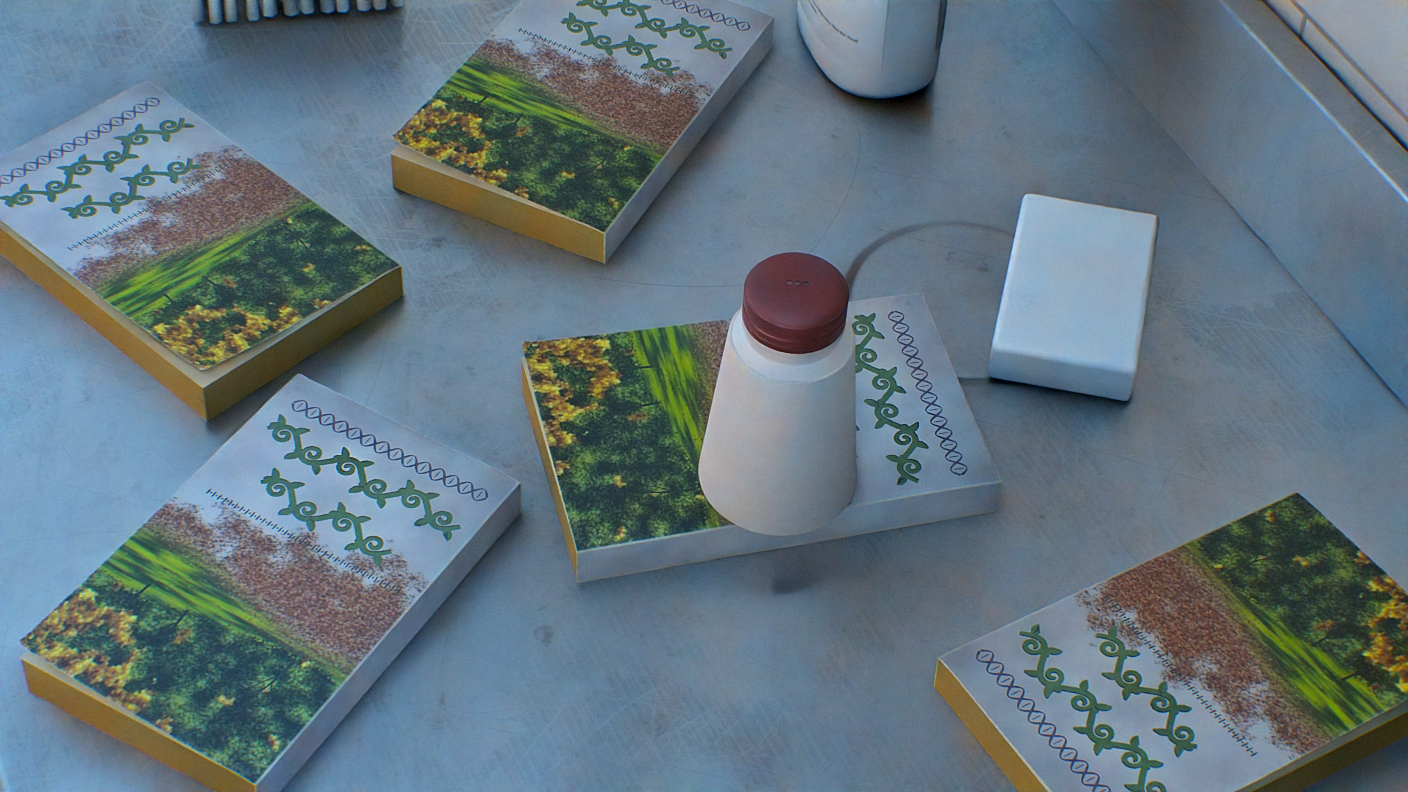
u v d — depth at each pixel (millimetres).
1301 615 1024
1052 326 1131
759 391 998
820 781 990
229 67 1263
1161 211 1215
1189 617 1024
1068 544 1075
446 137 1195
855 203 1212
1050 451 1109
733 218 1202
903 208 1210
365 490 1055
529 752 995
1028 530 1079
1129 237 1171
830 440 1020
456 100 1213
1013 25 1305
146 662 989
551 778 987
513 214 1184
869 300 1135
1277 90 1155
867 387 1103
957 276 1181
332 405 1085
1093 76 1280
